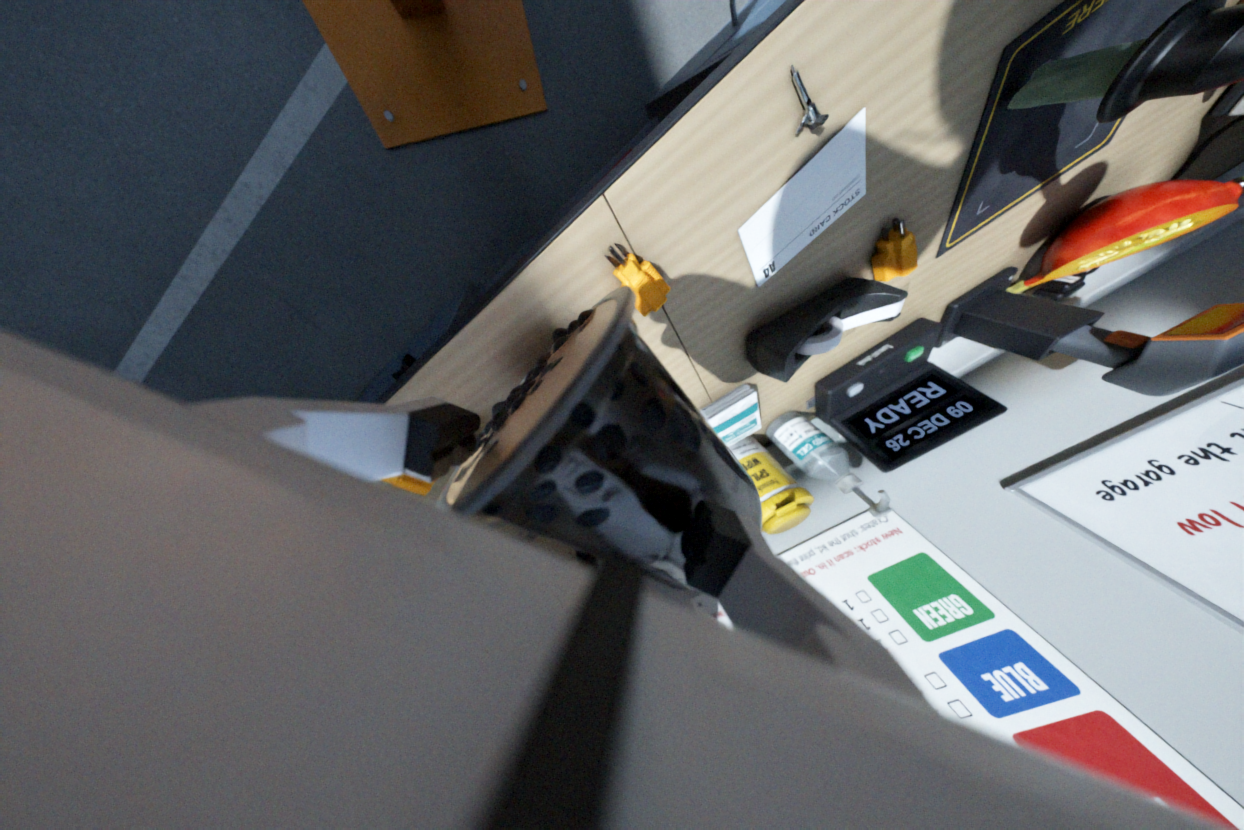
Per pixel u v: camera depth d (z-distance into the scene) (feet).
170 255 2.320
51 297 2.286
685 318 1.008
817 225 0.907
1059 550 1.125
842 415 1.622
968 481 1.364
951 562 1.254
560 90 2.336
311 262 2.599
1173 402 1.157
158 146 1.967
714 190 0.758
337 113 2.092
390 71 2.013
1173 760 0.829
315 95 2.012
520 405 0.274
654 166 0.685
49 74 1.697
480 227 2.787
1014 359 1.503
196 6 1.689
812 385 1.549
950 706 1.073
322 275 2.683
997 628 1.104
